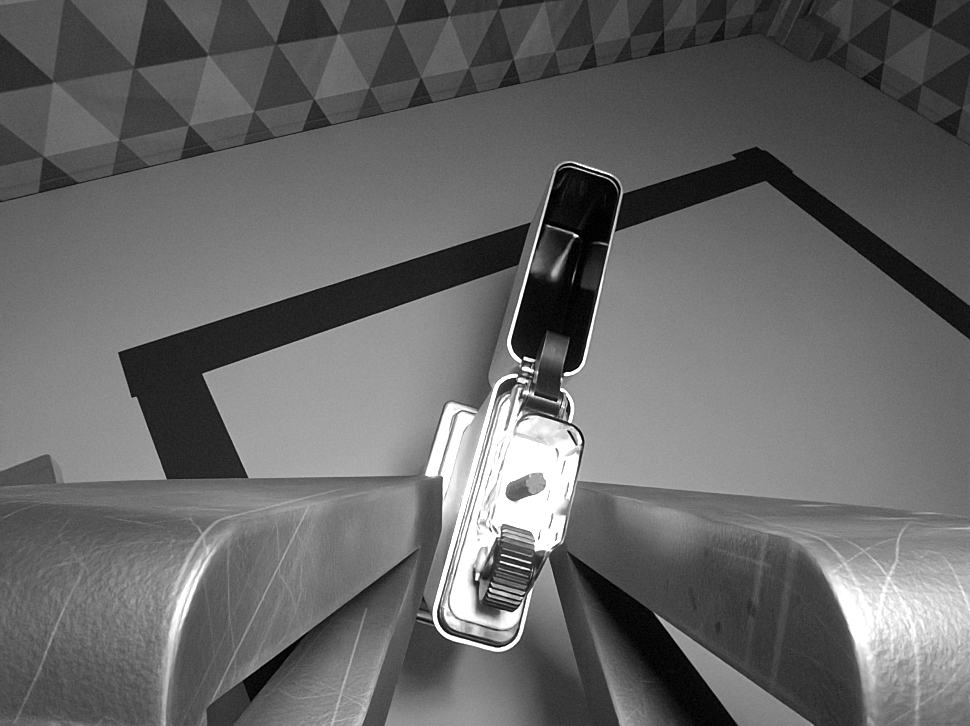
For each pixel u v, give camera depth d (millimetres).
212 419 346
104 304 388
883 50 689
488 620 86
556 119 583
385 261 440
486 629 87
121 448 330
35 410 337
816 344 438
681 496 66
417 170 510
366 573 61
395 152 522
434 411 367
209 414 348
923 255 519
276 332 389
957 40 627
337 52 492
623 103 617
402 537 77
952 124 659
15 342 363
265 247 435
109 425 337
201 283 408
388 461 343
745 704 286
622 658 72
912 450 389
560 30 598
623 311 436
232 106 477
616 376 399
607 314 433
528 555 76
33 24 372
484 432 96
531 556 76
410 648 285
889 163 607
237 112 483
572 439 82
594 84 634
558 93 614
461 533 90
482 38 556
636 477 355
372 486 69
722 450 373
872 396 414
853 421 398
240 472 329
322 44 481
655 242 487
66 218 431
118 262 411
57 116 416
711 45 727
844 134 632
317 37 475
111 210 441
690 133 596
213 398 355
